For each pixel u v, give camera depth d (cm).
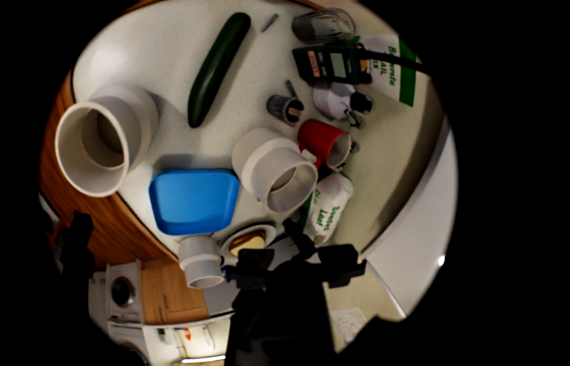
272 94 23.8
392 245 27.1
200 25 12.6
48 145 34.3
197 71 17.3
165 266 139.0
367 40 12.5
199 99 17.0
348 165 41.6
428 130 13.1
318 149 25.8
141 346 52.3
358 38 14.2
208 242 37.7
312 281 9.4
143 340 59.7
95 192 10.2
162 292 113.3
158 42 12.0
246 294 18.5
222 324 123.9
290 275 10.5
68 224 71.0
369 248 36.3
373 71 15.9
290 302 6.9
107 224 97.1
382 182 30.3
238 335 13.0
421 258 15.8
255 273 15.9
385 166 28.2
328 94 22.1
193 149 24.5
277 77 22.0
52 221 51.1
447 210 9.8
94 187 10.5
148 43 11.4
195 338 104.6
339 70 14.3
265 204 21.1
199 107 17.7
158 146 21.5
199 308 103.5
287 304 6.8
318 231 42.9
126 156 10.2
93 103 6.2
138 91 13.1
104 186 11.3
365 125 25.4
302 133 29.2
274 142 22.2
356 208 42.3
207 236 39.4
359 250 43.0
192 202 30.5
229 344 12.2
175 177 25.7
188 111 18.5
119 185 11.2
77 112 6.5
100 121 14.3
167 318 90.1
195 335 108.3
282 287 9.1
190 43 14.1
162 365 43.6
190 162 25.6
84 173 10.1
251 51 17.9
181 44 13.7
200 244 35.7
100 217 90.0
